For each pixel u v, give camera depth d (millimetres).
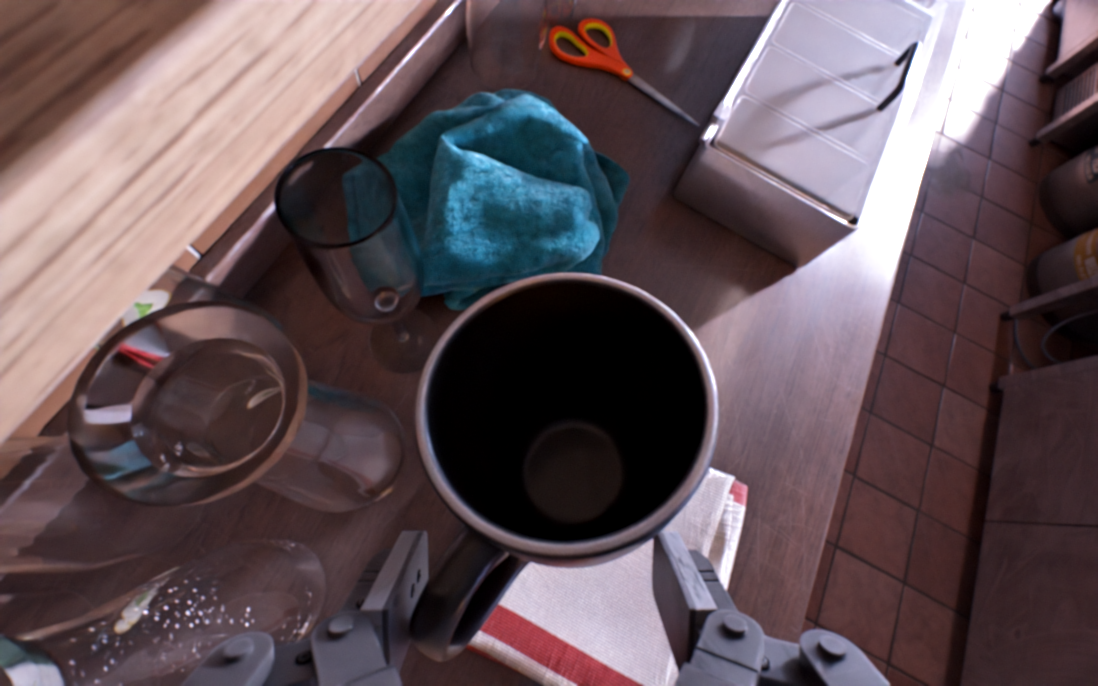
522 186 408
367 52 78
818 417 451
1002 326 1641
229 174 65
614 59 550
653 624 365
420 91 505
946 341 1587
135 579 337
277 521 361
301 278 423
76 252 51
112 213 53
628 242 483
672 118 543
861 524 1350
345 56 74
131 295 60
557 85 534
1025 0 2275
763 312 479
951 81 2010
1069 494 1182
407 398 403
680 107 550
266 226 392
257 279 415
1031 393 1403
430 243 388
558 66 543
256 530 357
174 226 61
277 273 421
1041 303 1521
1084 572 1078
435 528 374
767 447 434
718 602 123
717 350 458
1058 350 1643
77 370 318
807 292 494
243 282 400
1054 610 1094
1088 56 1965
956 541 1373
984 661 1172
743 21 612
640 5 594
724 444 430
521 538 121
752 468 426
